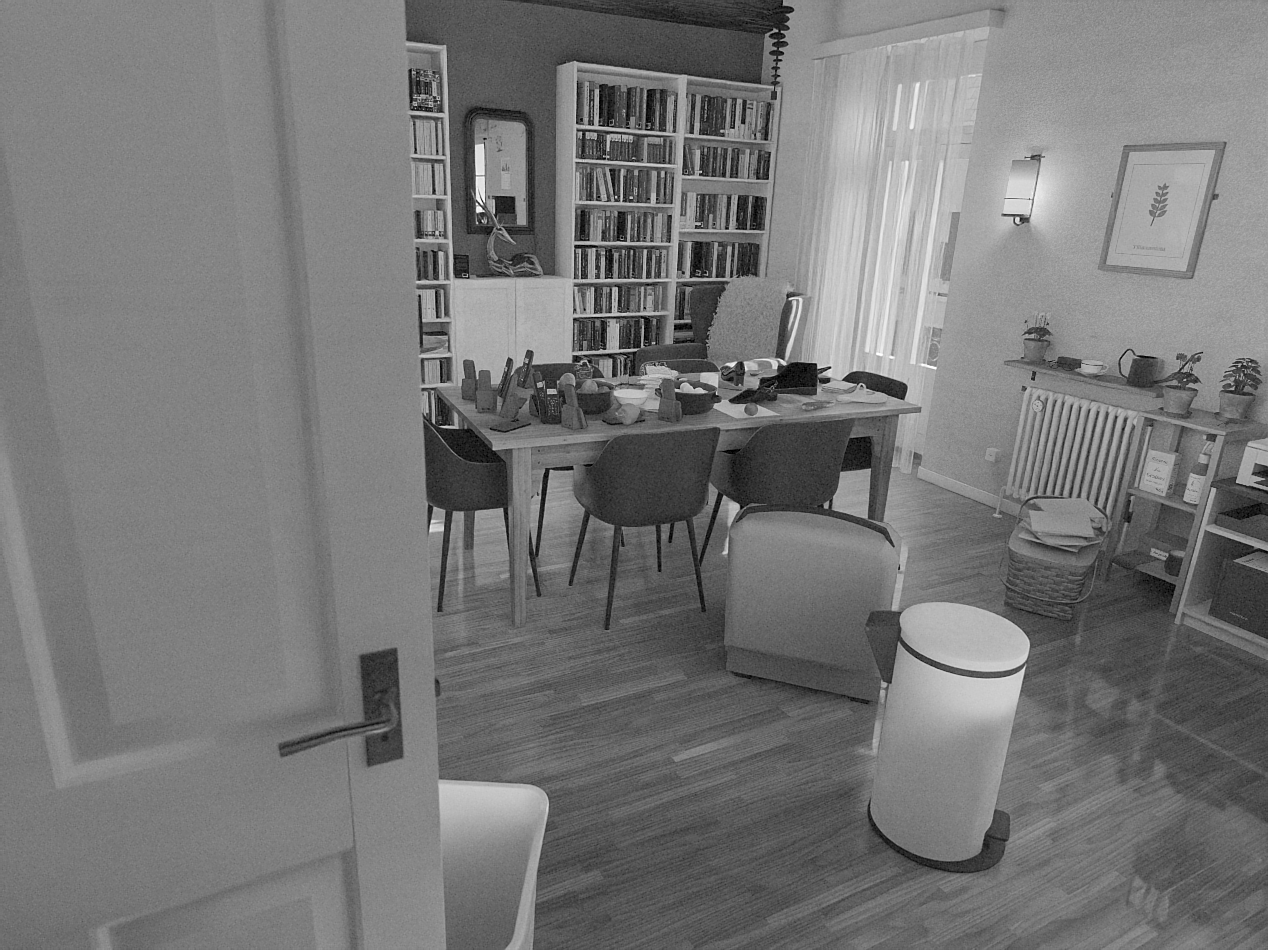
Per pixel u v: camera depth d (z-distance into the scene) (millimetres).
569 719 2640
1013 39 4266
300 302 796
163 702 848
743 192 6267
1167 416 3480
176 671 845
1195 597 3422
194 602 833
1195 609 3389
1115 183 3895
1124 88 3808
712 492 4765
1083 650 3190
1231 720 2779
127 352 741
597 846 2127
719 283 6408
